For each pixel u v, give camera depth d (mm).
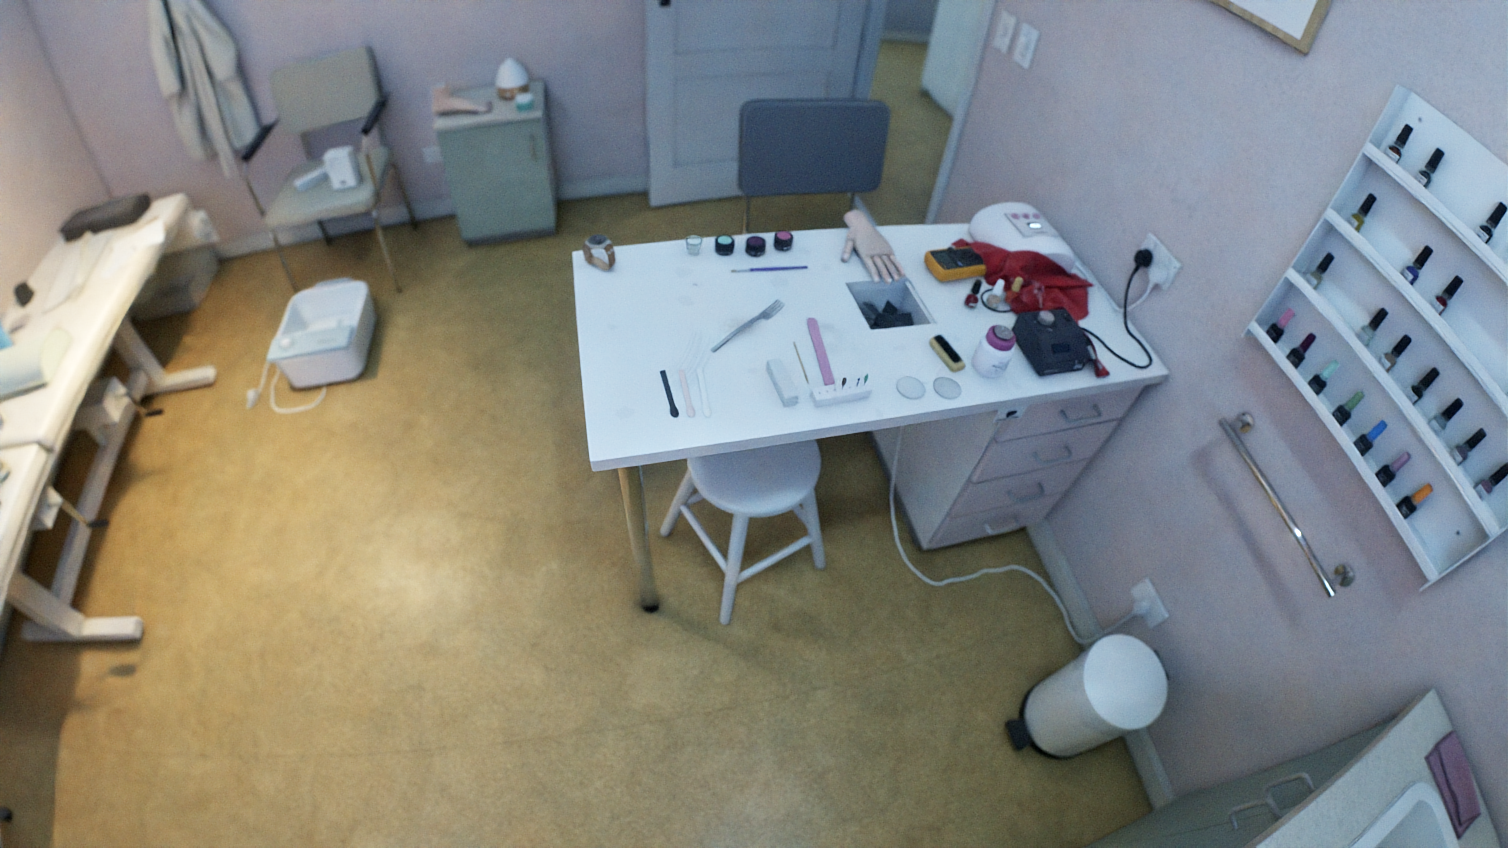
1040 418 1281
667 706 1452
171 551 1515
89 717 1126
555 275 2448
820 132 1717
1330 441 859
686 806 1298
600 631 1562
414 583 1585
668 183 2721
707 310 1236
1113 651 1235
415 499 1754
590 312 1211
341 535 1647
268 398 1941
